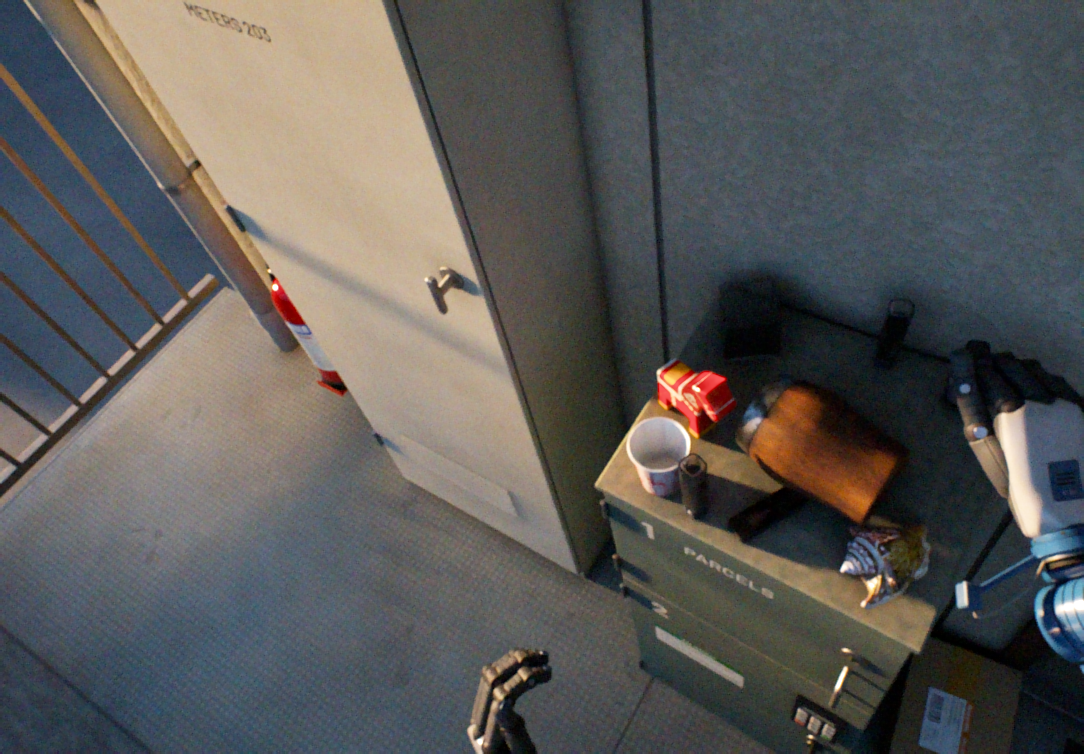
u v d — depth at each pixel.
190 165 2.110
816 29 0.909
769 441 1.026
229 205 1.452
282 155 1.195
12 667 2.202
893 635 0.984
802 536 1.063
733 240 1.228
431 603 2.112
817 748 1.496
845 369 1.186
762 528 1.065
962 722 1.674
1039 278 0.994
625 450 1.169
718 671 1.526
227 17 1.002
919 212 1.014
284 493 2.359
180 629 2.184
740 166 1.112
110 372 2.537
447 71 0.934
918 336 1.172
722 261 1.277
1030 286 1.009
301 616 2.150
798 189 1.088
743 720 1.694
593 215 1.364
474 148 1.026
